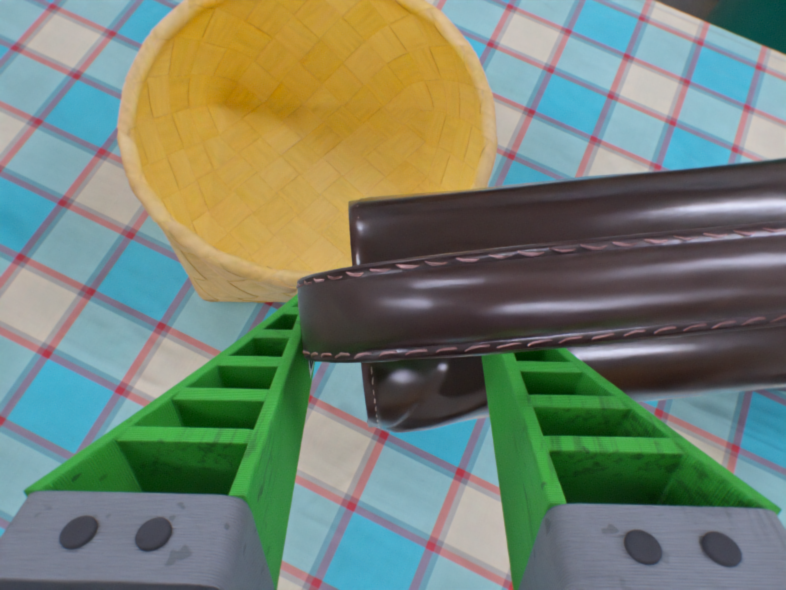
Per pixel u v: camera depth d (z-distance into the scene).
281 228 0.407
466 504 0.359
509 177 0.440
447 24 0.341
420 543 0.349
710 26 0.509
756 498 0.069
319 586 0.337
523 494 0.082
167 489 0.087
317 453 0.361
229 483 0.086
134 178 0.294
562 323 0.071
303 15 0.382
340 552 0.344
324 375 0.378
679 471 0.079
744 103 0.483
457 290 0.072
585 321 0.071
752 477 0.379
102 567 0.061
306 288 0.094
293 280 0.285
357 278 0.082
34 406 0.357
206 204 0.405
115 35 0.453
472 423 0.376
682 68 0.490
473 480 0.364
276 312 0.116
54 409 0.357
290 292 0.313
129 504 0.068
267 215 0.410
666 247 0.073
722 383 0.150
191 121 0.396
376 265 0.081
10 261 0.386
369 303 0.079
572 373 0.096
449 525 0.354
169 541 0.064
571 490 0.084
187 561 0.062
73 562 0.062
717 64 0.495
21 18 0.451
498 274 0.072
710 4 1.677
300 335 0.107
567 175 0.445
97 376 0.366
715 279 0.070
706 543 0.063
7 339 0.369
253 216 0.409
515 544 0.086
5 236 0.391
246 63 0.413
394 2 0.354
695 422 0.388
